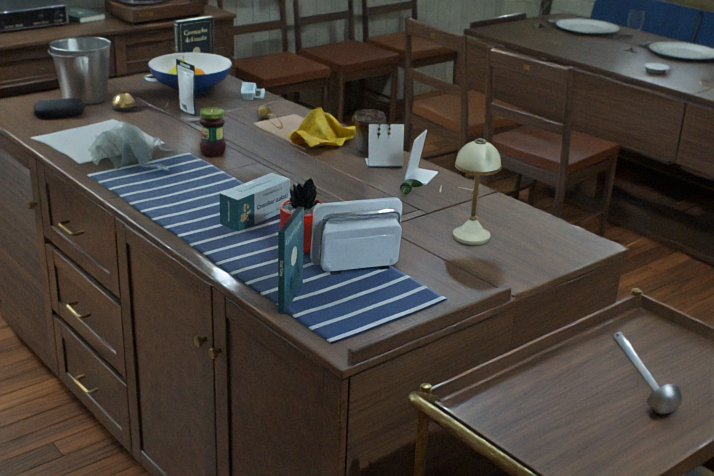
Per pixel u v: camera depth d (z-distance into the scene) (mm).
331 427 1985
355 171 2837
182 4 4686
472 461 2309
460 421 1809
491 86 4218
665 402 1871
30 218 3093
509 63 4090
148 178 2733
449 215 2577
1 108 3242
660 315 2244
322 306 2114
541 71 3985
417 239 2438
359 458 2033
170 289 2431
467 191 2729
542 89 4734
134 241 2512
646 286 4163
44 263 3083
